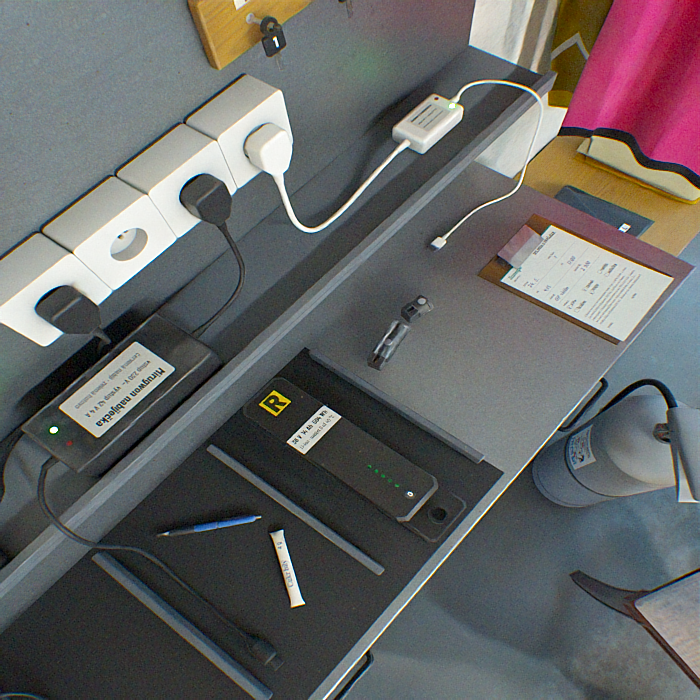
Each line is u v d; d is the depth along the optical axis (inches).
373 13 25.40
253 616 31.16
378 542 32.27
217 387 26.01
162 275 26.70
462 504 30.71
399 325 36.01
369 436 31.72
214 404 36.17
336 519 32.88
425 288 38.49
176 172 20.41
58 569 32.85
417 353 36.71
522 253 38.65
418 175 30.42
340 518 32.89
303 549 32.35
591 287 37.64
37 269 19.01
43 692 30.32
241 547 32.59
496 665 60.14
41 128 17.35
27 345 23.14
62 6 15.45
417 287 38.56
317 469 34.05
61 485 25.06
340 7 23.56
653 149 38.82
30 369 24.24
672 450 41.28
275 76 23.43
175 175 20.47
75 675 30.55
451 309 37.78
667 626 45.21
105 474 25.14
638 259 38.41
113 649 30.93
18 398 24.92
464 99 32.27
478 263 39.00
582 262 38.39
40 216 19.45
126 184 20.25
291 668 30.09
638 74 36.53
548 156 63.18
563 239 39.16
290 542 32.54
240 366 26.36
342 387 35.95
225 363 26.86
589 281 37.81
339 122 29.17
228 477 34.17
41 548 23.63
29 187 18.39
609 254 38.51
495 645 60.86
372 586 31.40
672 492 65.80
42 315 19.46
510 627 61.43
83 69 17.09
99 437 23.62
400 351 36.83
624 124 40.46
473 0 30.94
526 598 62.43
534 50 43.41
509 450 33.99
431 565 31.79
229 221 27.80
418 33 29.11
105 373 24.72
